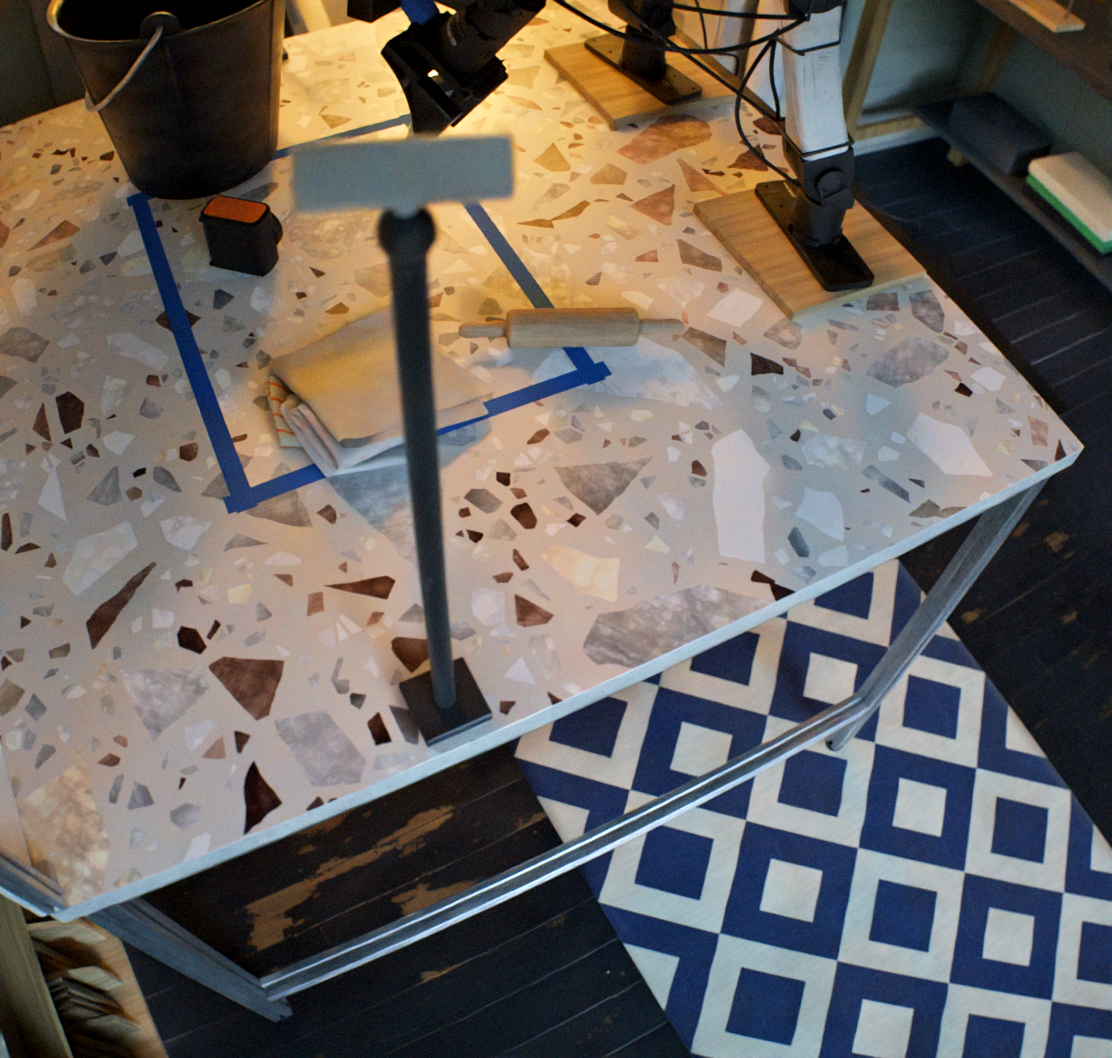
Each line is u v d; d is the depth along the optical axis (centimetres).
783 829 171.5
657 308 111.5
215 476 94.7
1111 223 225.2
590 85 134.4
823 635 194.0
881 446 102.9
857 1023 152.3
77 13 104.2
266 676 83.6
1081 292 262.3
